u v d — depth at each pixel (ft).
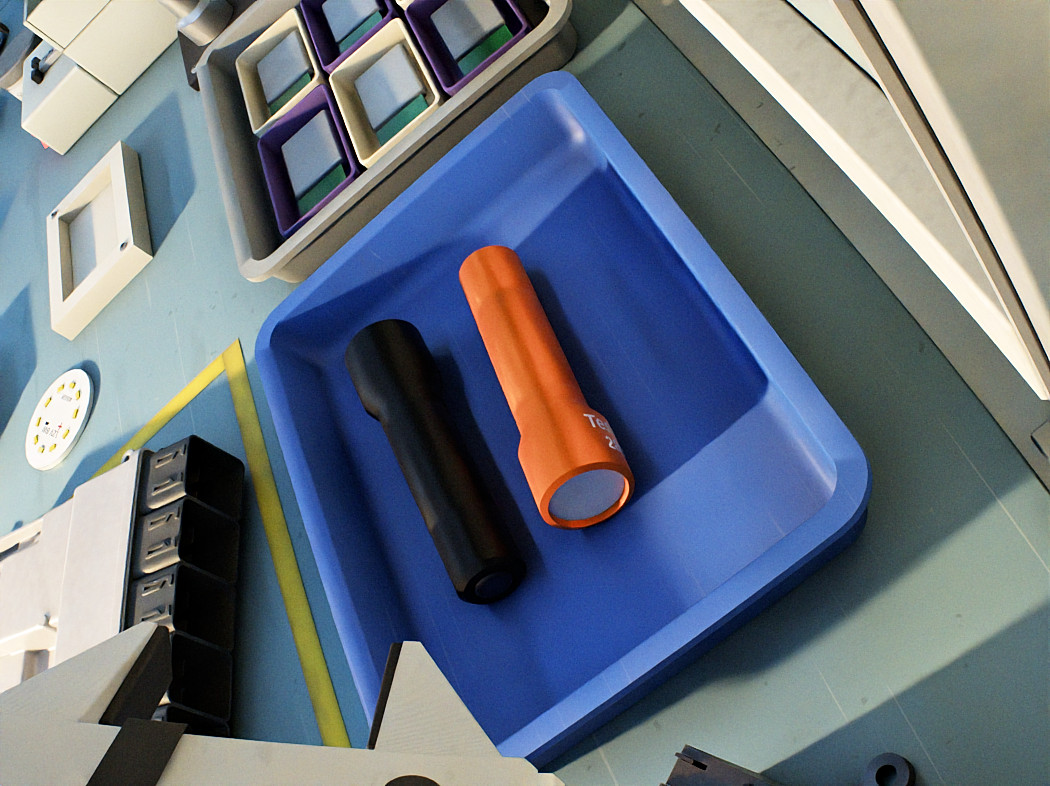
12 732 0.392
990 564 1.081
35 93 2.710
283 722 1.519
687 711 1.201
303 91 2.049
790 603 1.189
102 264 2.256
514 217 1.663
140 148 2.512
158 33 2.639
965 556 1.100
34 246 2.636
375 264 1.688
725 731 1.167
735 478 1.276
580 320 1.506
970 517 1.113
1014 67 0.512
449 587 1.440
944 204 0.910
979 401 1.162
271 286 1.960
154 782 0.367
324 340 1.744
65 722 0.403
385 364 1.519
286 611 1.603
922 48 0.487
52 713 0.507
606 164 1.584
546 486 1.281
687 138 1.556
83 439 2.116
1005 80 0.516
